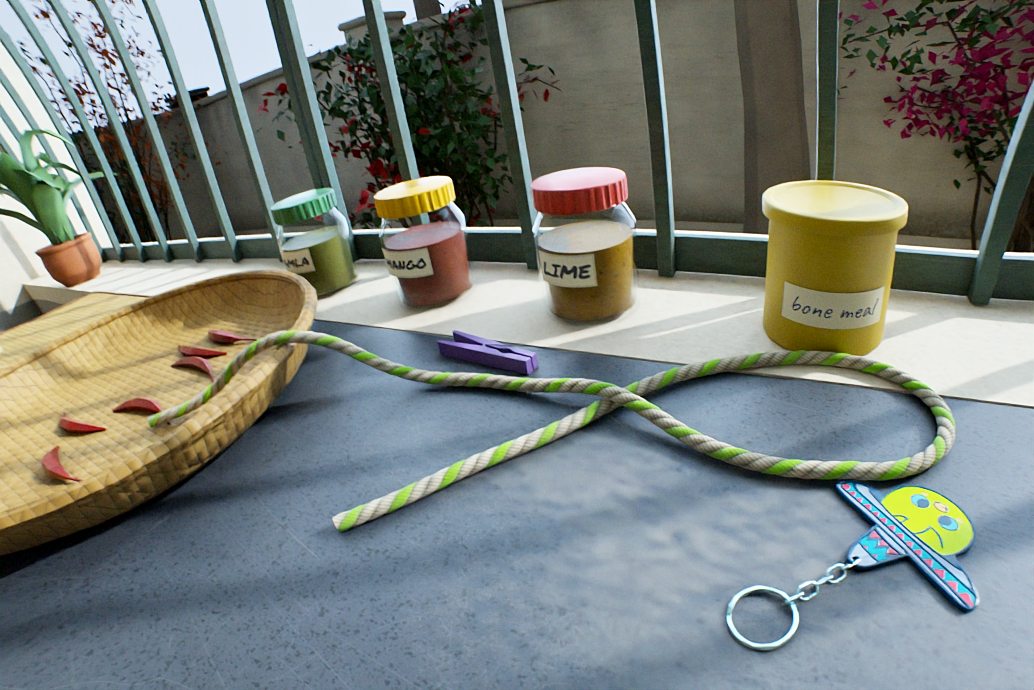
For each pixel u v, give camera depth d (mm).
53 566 225
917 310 306
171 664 172
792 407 252
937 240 2507
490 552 208
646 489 224
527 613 180
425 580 200
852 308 259
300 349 346
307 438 297
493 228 593
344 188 4425
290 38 444
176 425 322
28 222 767
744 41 1978
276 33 448
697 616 166
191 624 188
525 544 209
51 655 181
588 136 3227
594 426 268
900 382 244
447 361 349
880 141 2419
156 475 243
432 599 191
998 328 272
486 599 188
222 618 190
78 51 618
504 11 3008
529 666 161
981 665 130
